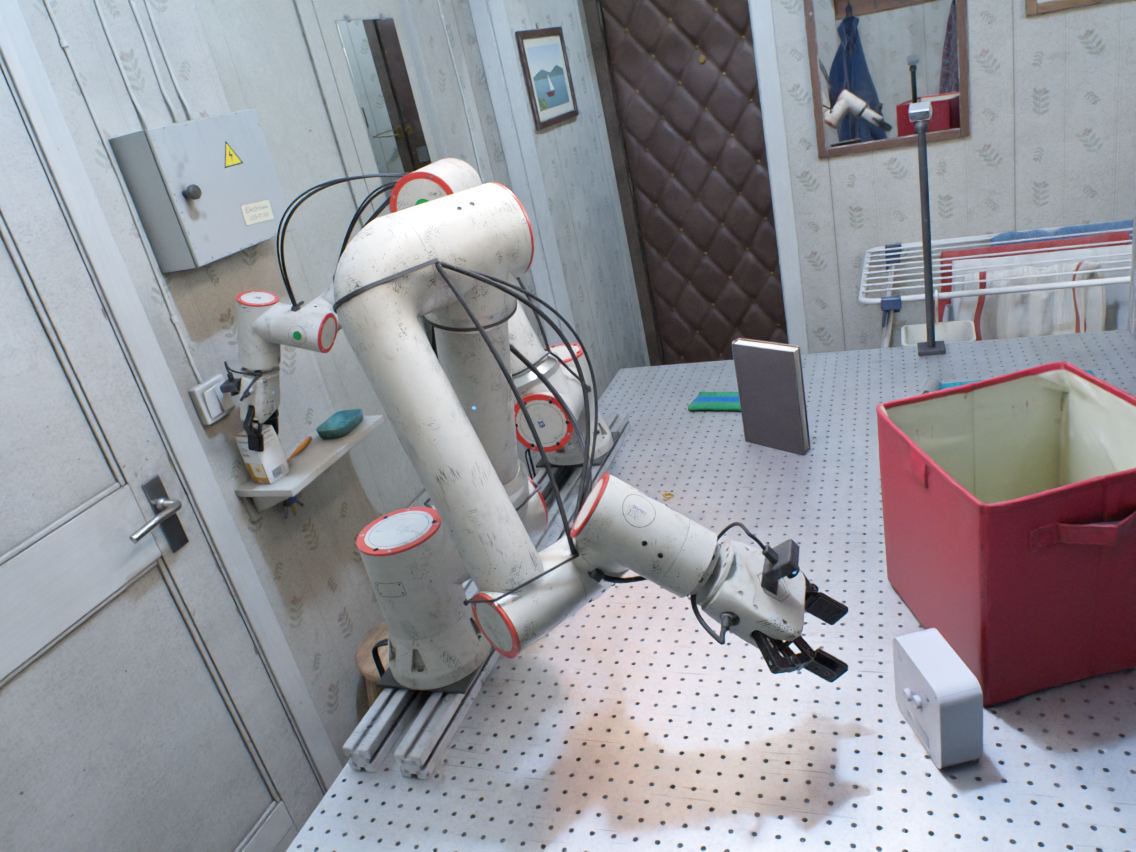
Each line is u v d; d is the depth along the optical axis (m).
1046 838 0.791
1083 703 0.927
